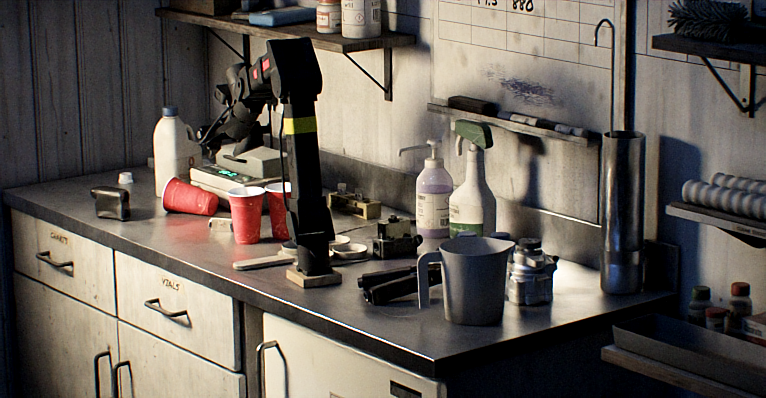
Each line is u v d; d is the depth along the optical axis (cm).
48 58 433.0
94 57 440.7
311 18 412.3
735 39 302.2
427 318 328.6
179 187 402.3
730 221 308.8
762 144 321.2
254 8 423.1
